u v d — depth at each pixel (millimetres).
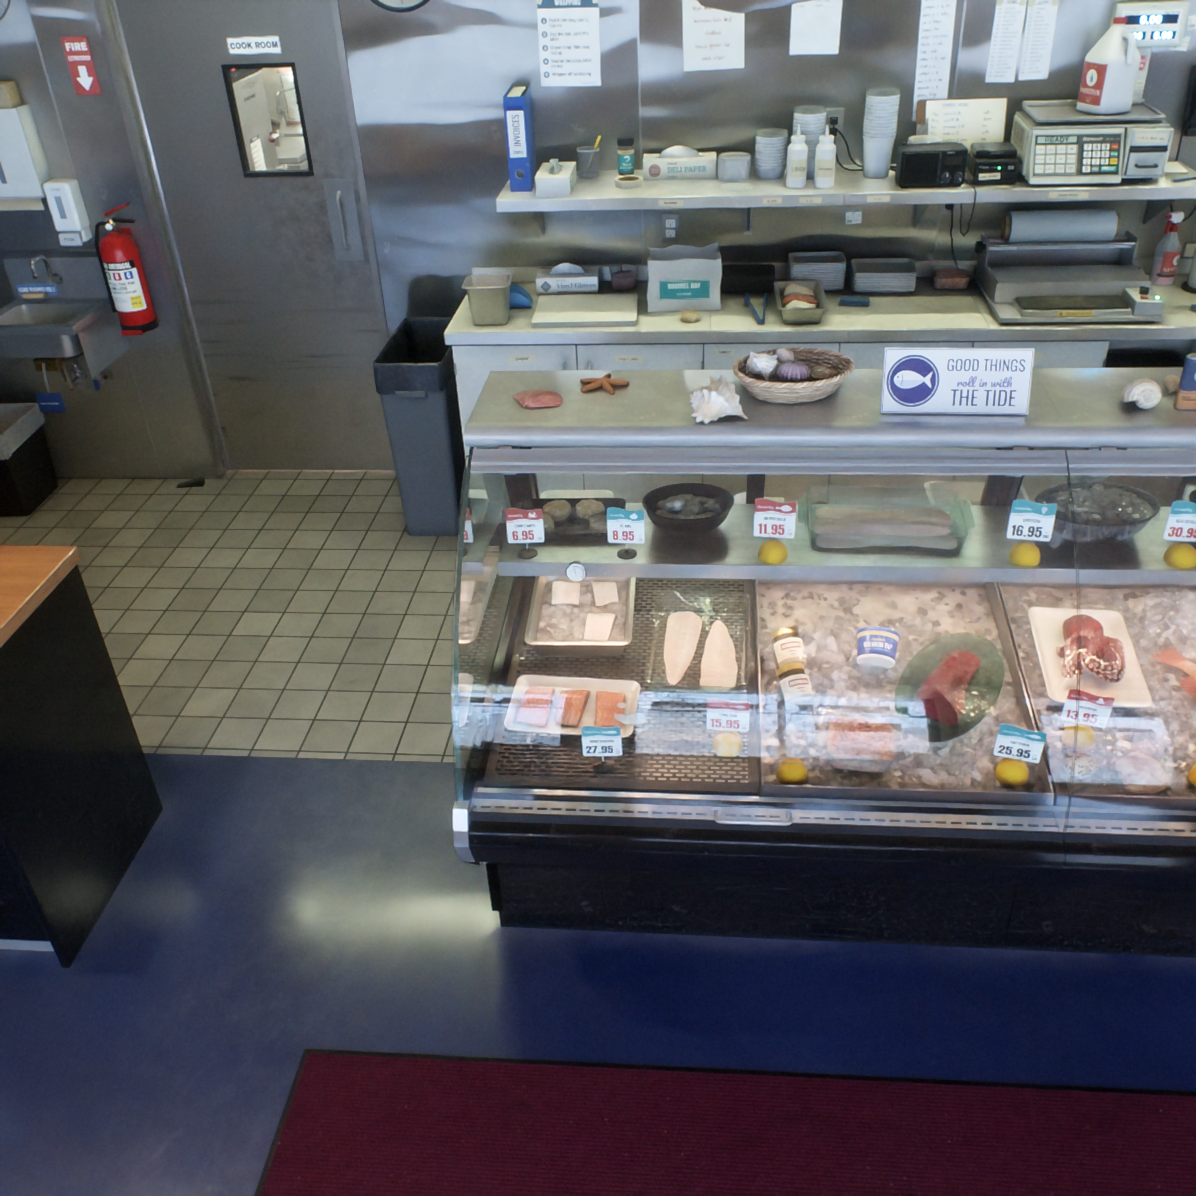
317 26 4136
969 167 3924
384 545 4607
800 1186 2316
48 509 5000
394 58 4132
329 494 5007
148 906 3033
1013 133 4002
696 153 4122
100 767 3000
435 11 4033
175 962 2872
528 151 3977
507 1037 2647
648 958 2820
